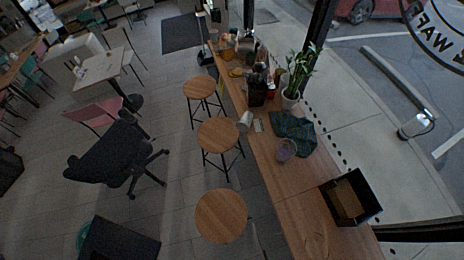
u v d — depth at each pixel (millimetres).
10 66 2157
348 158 1718
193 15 3839
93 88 2346
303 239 627
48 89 2788
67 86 2131
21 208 1536
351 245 591
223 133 1234
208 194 1010
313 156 818
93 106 1291
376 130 1876
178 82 2509
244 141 1912
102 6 3889
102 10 3568
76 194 1650
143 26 3758
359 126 1923
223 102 2238
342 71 2476
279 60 2665
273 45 2911
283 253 1305
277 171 791
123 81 2638
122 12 4200
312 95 2227
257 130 917
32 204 1571
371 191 571
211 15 1557
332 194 677
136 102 2314
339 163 1698
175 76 2591
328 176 759
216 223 918
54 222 1471
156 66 2779
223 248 1359
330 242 609
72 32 4174
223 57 1218
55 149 1995
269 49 2846
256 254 1318
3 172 1557
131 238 1223
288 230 651
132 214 1537
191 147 1909
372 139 1816
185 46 3054
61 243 1357
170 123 2106
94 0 3225
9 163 1614
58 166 1850
